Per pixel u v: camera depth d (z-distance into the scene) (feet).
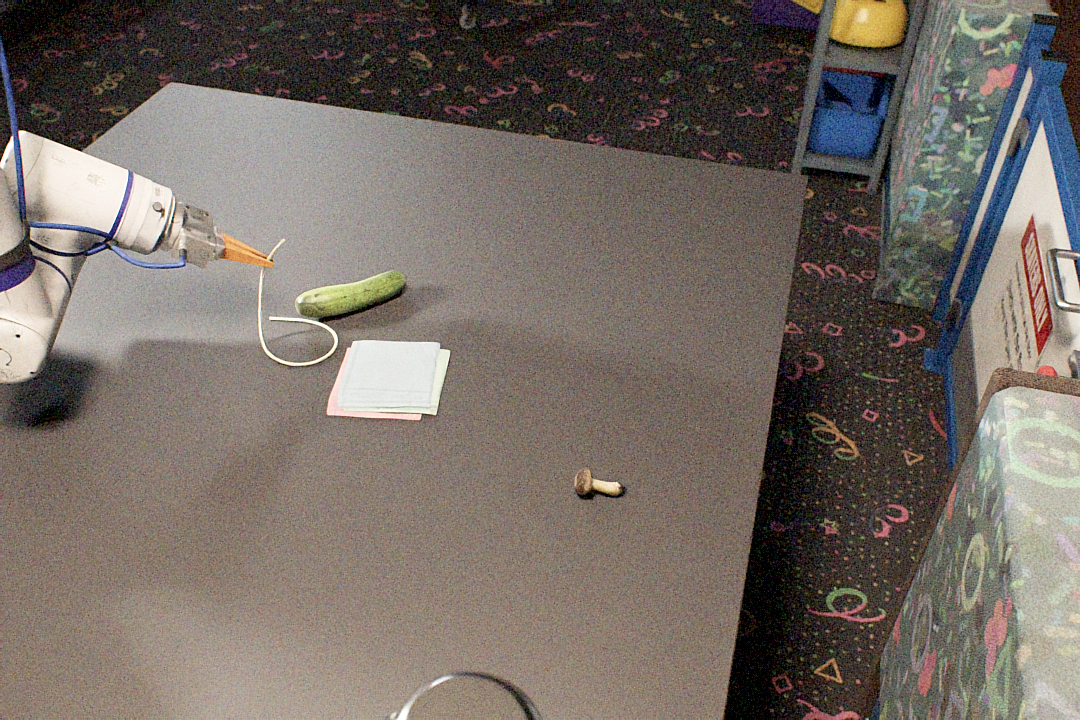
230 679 3.331
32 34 14.458
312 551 3.739
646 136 12.340
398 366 4.476
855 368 9.071
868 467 8.141
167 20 14.909
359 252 5.221
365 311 4.844
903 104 10.377
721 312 4.866
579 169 5.892
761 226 5.448
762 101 13.093
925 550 5.333
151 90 13.154
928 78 8.824
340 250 5.233
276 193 5.654
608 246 5.287
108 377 4.463
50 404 4.327
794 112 12.866
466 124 12.529
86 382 4.437
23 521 3.834
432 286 5.003
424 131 6.225
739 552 3.756
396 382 4.395
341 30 14.696
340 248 5.247
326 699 3.279
